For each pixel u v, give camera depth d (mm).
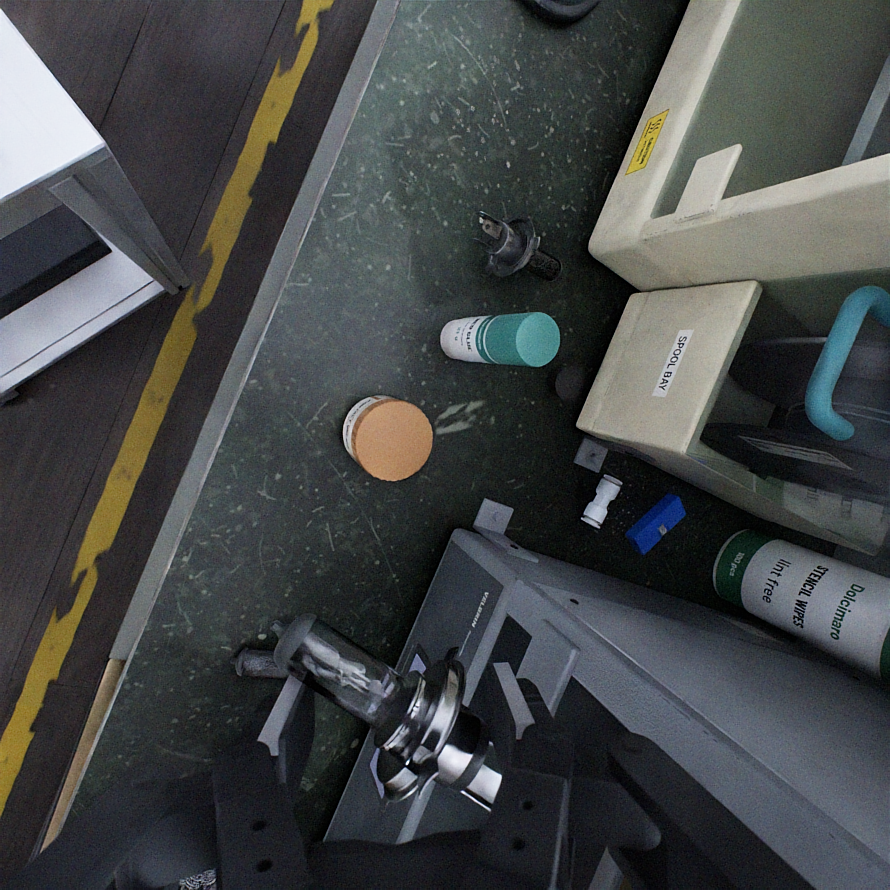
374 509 364
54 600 968
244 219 979
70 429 927
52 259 674
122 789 103
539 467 418
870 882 133
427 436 326
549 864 77
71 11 822
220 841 83
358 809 352
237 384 882
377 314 339
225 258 978
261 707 142
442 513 388
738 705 225
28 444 906
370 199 323
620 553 475
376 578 375
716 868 82
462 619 326
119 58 858
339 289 326
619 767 108
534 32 347
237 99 938
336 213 316
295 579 350
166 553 886
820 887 141
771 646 434
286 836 84
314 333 324
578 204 386
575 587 335
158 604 316
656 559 497
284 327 316
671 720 192
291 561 346
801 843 148
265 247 1003
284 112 972
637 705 205
